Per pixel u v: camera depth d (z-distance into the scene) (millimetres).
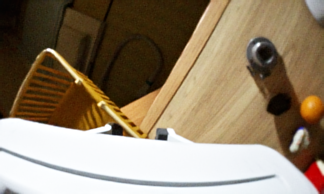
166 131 125
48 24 1503
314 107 122
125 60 1259
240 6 185
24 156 53
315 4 77
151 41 1050
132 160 63
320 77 125
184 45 964
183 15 893
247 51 202
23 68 1805
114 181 52
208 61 253
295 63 156
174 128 335
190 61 271
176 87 303
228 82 244
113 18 1188
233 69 232
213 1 208
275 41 170
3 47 1972
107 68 1341
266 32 175
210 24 227
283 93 178
